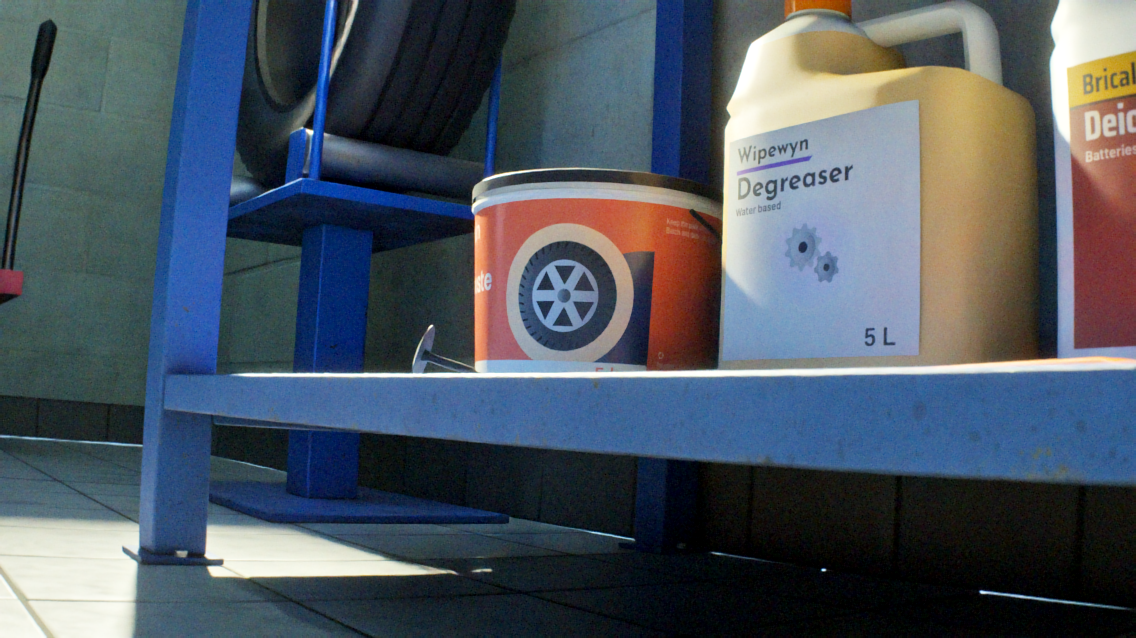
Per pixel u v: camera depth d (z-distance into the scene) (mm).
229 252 2726
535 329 861
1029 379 268
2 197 2718
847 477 1082
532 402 449
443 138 1498
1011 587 910
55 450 2303
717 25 1321
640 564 1101
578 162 1529
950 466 285
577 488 1442
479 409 481
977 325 606
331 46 1383
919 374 297
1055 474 258
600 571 1036
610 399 408
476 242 936
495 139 1522
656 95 1292
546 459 1506
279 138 1557
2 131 2723
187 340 911
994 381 277
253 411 711
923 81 622
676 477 1219
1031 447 265
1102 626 743
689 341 878
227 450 2577
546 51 1628
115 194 2907
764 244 708
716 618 796
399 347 1905
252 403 714
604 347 848
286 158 1525
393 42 1358
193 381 828
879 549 1037
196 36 928
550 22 1626
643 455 391
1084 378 255
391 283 1957
